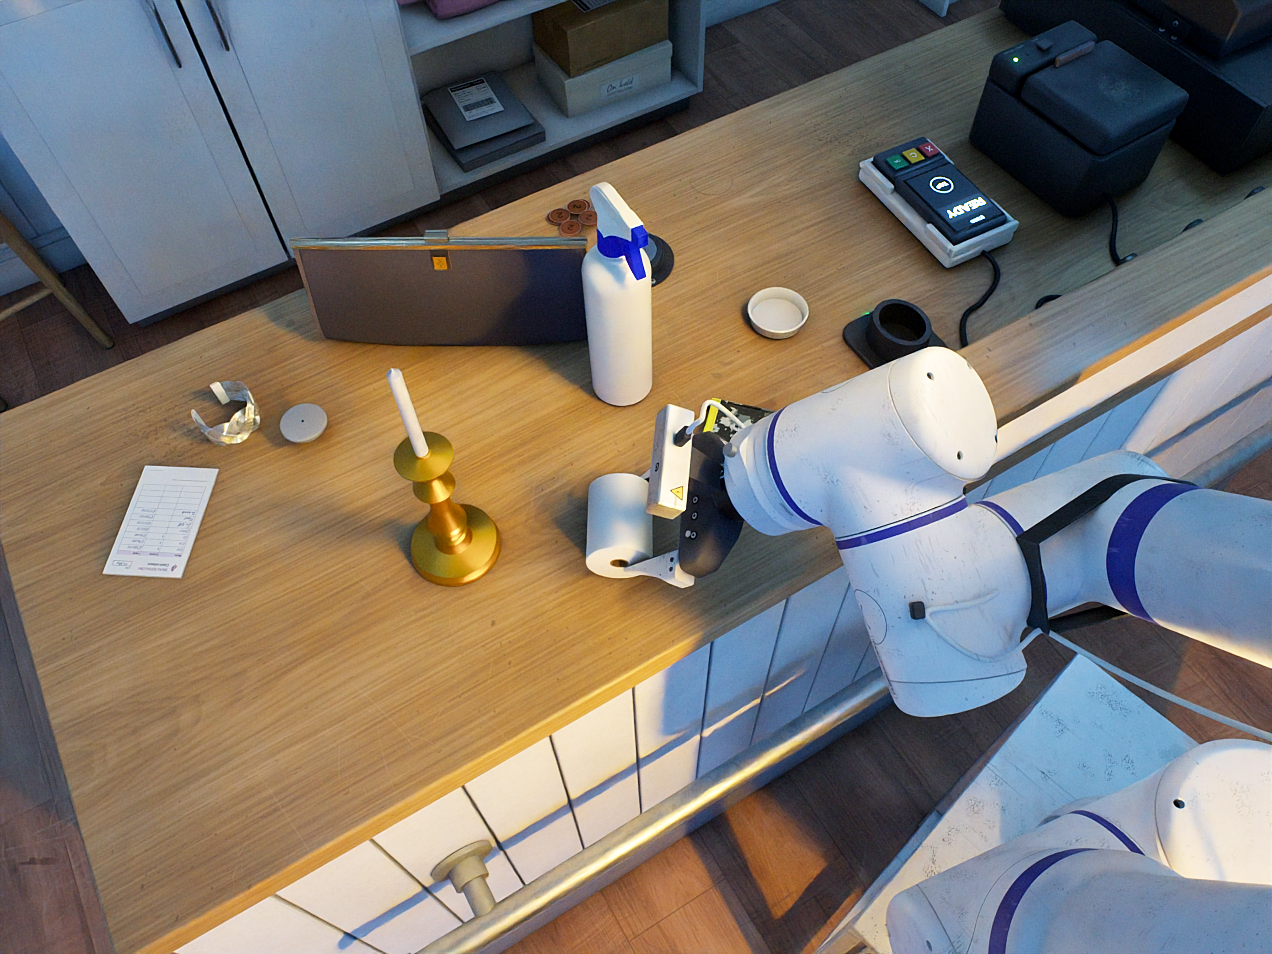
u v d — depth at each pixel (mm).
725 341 1091
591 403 1047
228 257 2236
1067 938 594
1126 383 1037
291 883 822
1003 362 883
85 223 1997
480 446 1019
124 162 1945
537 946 1598
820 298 1124
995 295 1124
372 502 984
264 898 815
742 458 762
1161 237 1171
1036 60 1154
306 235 2307
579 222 1197
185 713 867
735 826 1697
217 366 1082
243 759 845
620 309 914
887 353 1054
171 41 1793
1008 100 1172
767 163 1251
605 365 988
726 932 1606
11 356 2294
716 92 2789
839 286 1134
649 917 1620
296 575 940
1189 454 1579
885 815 1704
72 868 1671
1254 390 1484
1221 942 466
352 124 2154
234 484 998
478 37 2578
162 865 798
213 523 973
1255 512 581
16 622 1923
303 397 1057
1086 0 1282
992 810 1004
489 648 897
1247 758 746
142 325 2332
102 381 1073
